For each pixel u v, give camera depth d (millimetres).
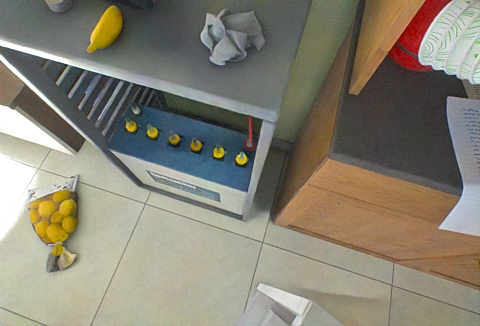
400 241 851
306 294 1145
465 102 488
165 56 426
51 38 437
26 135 1226
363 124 476
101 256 1193
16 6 463
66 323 1095
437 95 501
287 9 468
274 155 1386
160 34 443
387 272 1182
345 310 1124
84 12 460
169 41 438
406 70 522
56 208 1211
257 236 1233
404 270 1186
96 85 764
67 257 1184
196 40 439
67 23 450
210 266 1183
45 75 588
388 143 462
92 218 1255
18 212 1262
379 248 1010
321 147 599
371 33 460
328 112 640
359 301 1138
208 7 468
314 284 1160
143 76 412
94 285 1149
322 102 780
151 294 1139
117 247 1208
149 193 1303
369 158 452
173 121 924
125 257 1193
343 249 1216
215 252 1205
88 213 1264
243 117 1248
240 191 862
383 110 487
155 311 1115
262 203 1291
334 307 1128
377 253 1079
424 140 465
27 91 943
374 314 1120
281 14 463
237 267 1182
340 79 613
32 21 451
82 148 1389
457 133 470
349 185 580
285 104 1064
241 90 403
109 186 1314
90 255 1194
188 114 1373
